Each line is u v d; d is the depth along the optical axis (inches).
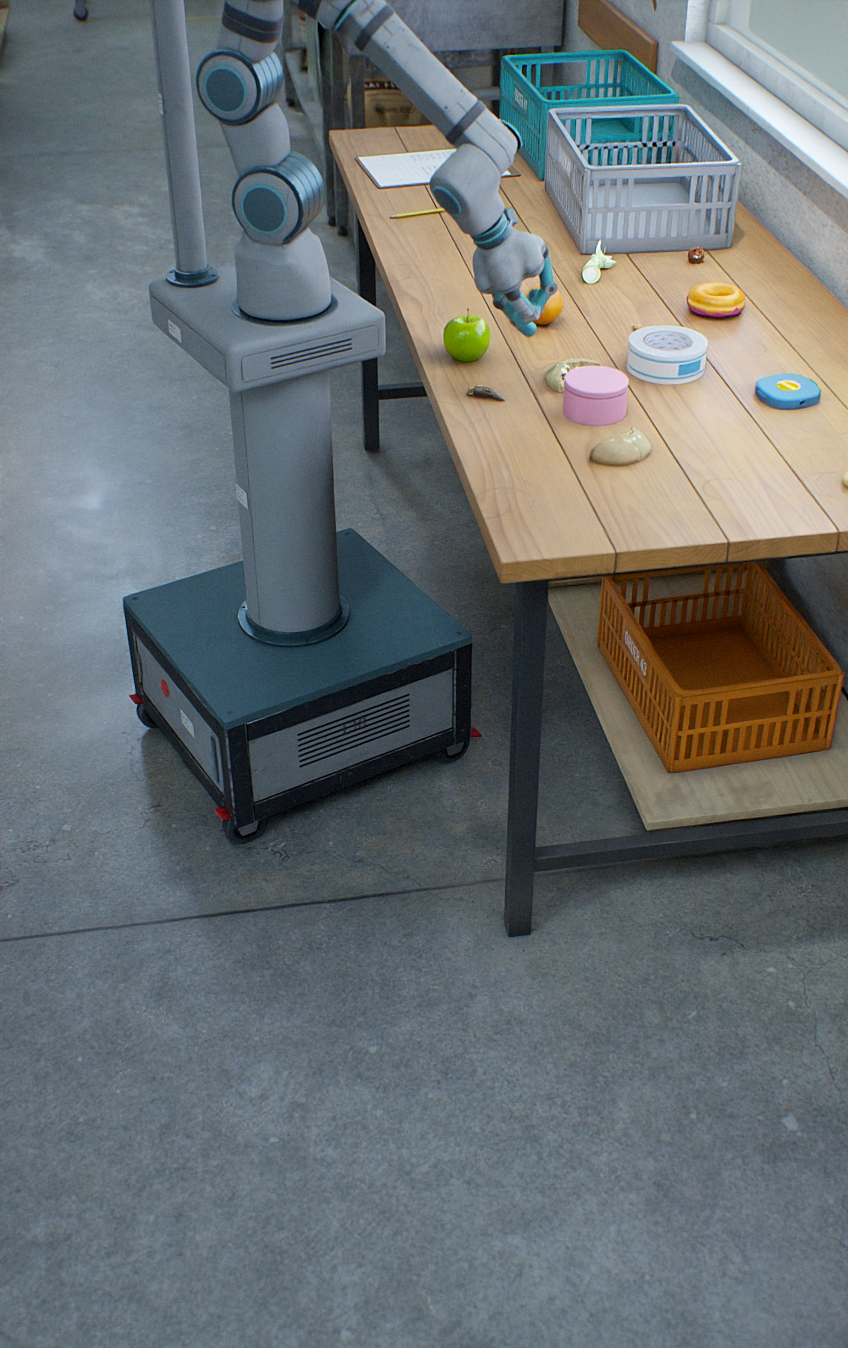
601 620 114.60
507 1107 90.45
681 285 112.25
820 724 104.50
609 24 158.43
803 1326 79.10
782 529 83.43
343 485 152.55
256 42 88.06
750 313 107.96
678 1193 85.62
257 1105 90.59
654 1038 94.72
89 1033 95.09
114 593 136.34
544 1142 88.43
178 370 174.76
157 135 248.61
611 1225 83.97
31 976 98.97
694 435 92.60
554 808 112.44
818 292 111.12
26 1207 84.93
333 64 196.91
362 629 110.52
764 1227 83.85
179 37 92.72
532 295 94.91
